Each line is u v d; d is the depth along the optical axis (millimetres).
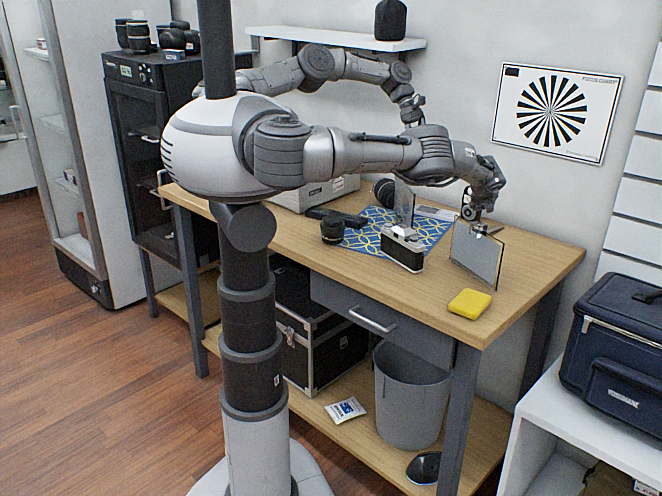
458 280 1260
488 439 1636
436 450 1596
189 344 2329
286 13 1867
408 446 1583
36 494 1659
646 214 1261
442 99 1559
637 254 1305
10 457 1784
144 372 2165
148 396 2044
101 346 2312
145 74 1786
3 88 3740
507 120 1438
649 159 1218
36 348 2296
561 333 1544
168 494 1663
